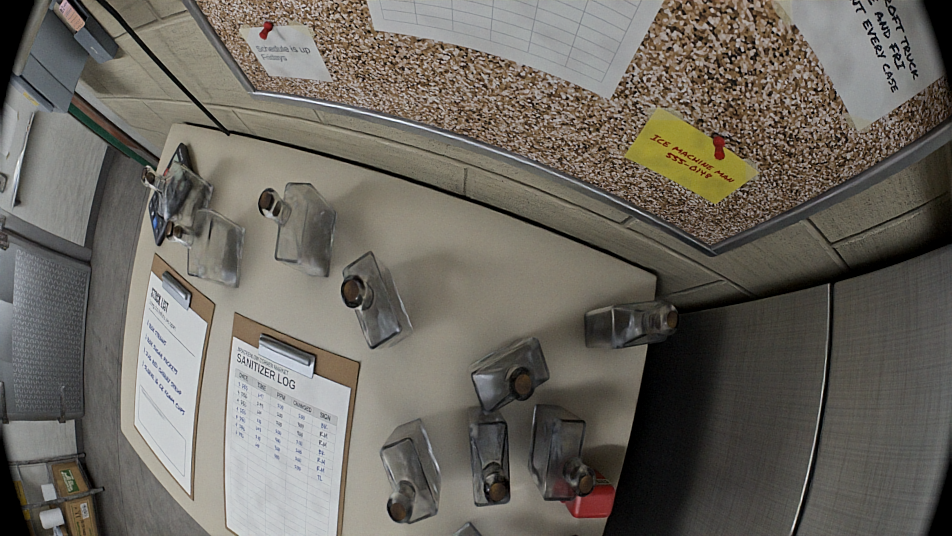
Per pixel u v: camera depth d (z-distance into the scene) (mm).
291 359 401
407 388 420
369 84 265
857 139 86
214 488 371
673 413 454
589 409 430
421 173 456
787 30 83
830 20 56
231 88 333
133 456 943
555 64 189
